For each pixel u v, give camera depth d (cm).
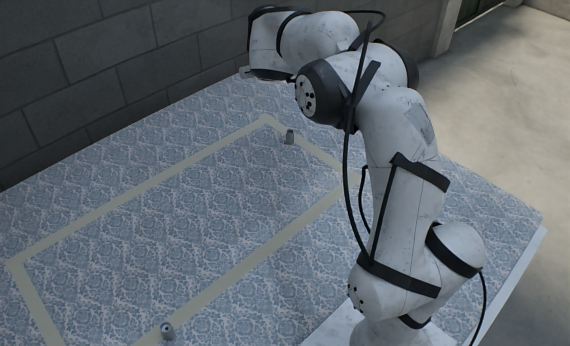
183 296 98.1
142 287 99.4
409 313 69.0
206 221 115.4
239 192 123.7
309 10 79.4
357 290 59.6
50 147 150.1
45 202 119.1
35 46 126.3
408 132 54.9
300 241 110.9
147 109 176.1
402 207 57.3
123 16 144.5
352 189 125.2
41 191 122.5
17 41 121.1
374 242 56.9
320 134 144.3
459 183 127.4
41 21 123.5
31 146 143.8
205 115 151.7
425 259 59.3
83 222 113.9
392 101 55.2
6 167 140.1
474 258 62.1
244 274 103.1
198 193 123.2
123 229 112.6
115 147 138.2
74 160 133.2
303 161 134.0
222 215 117.1
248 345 89.4
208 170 130.5
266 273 103.4
